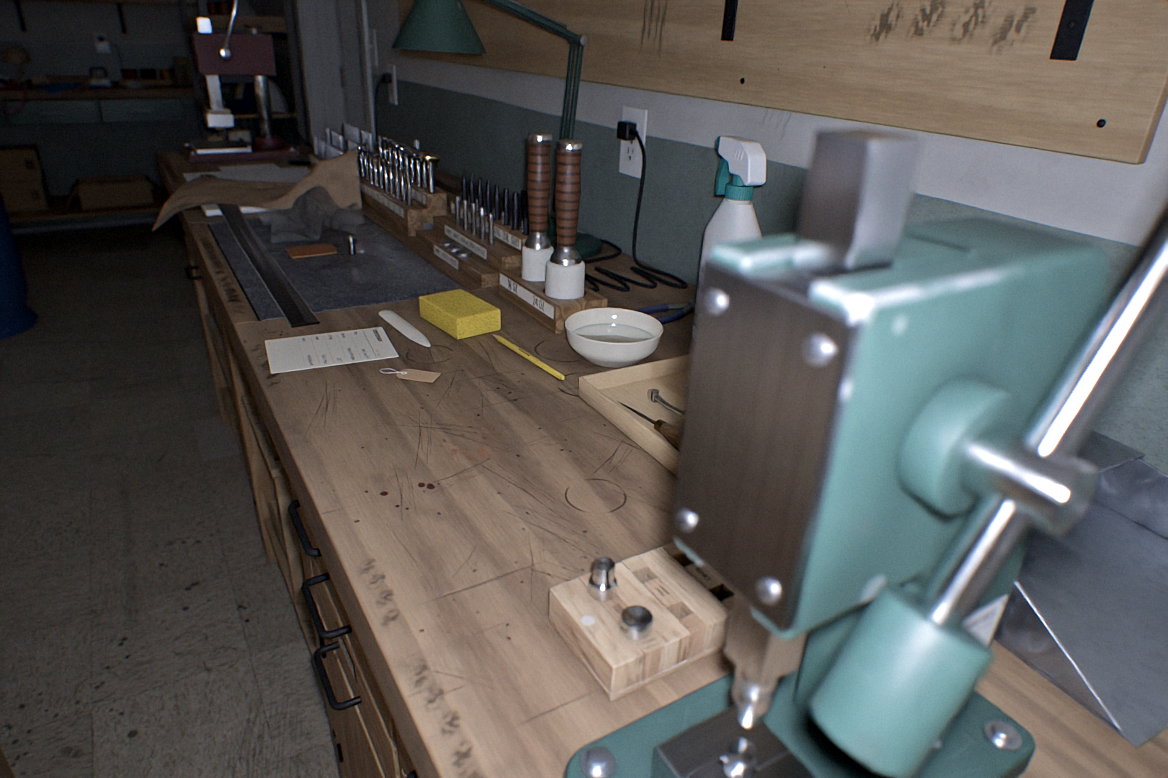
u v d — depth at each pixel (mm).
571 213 966
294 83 3321
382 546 573
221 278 1143
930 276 230
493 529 599
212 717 1462
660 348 962
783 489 245
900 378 232
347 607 576
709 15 1045
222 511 2078
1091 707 453
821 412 224
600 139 1378
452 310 971
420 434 733
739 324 248
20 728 1414
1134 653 498
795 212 1006
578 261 997
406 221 1409
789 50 936
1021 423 256
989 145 761
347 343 930
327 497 629
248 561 1892
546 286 1014
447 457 696
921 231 286
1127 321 222
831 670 253
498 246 1206
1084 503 230
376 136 2427
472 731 425
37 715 1443
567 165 938
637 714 441
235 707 1487
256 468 1760
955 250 262
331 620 963
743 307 244
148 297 3622
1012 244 274
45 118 3894
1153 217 648
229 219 1439
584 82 1386
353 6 3179
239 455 2349
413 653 477
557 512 624
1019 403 248
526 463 693
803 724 413
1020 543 358
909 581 334
